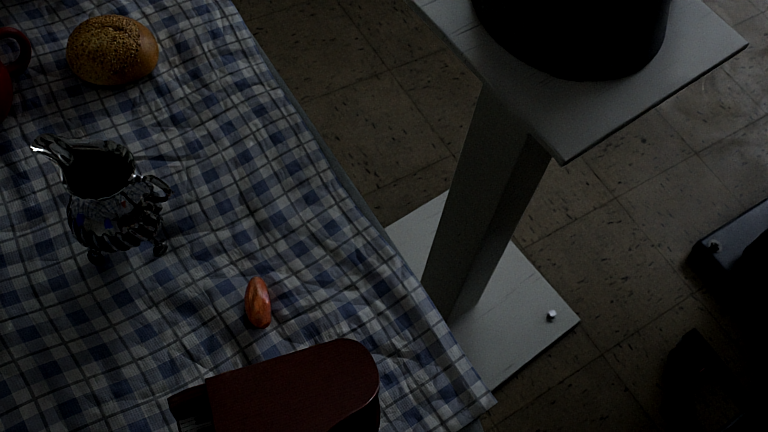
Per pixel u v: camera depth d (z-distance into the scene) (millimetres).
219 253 579
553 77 791
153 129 624
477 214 1182
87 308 539
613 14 740
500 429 1476
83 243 522
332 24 1930
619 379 1578
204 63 668
